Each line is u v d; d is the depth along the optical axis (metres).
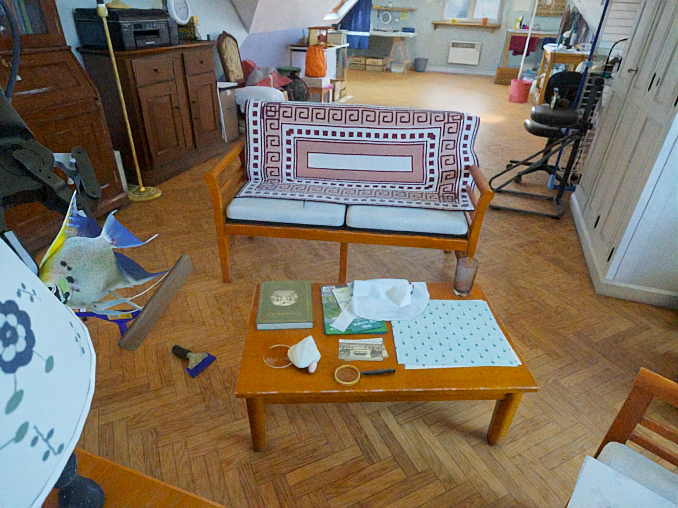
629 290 2.176
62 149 2.434
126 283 0.365
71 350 0.218
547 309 2.110
